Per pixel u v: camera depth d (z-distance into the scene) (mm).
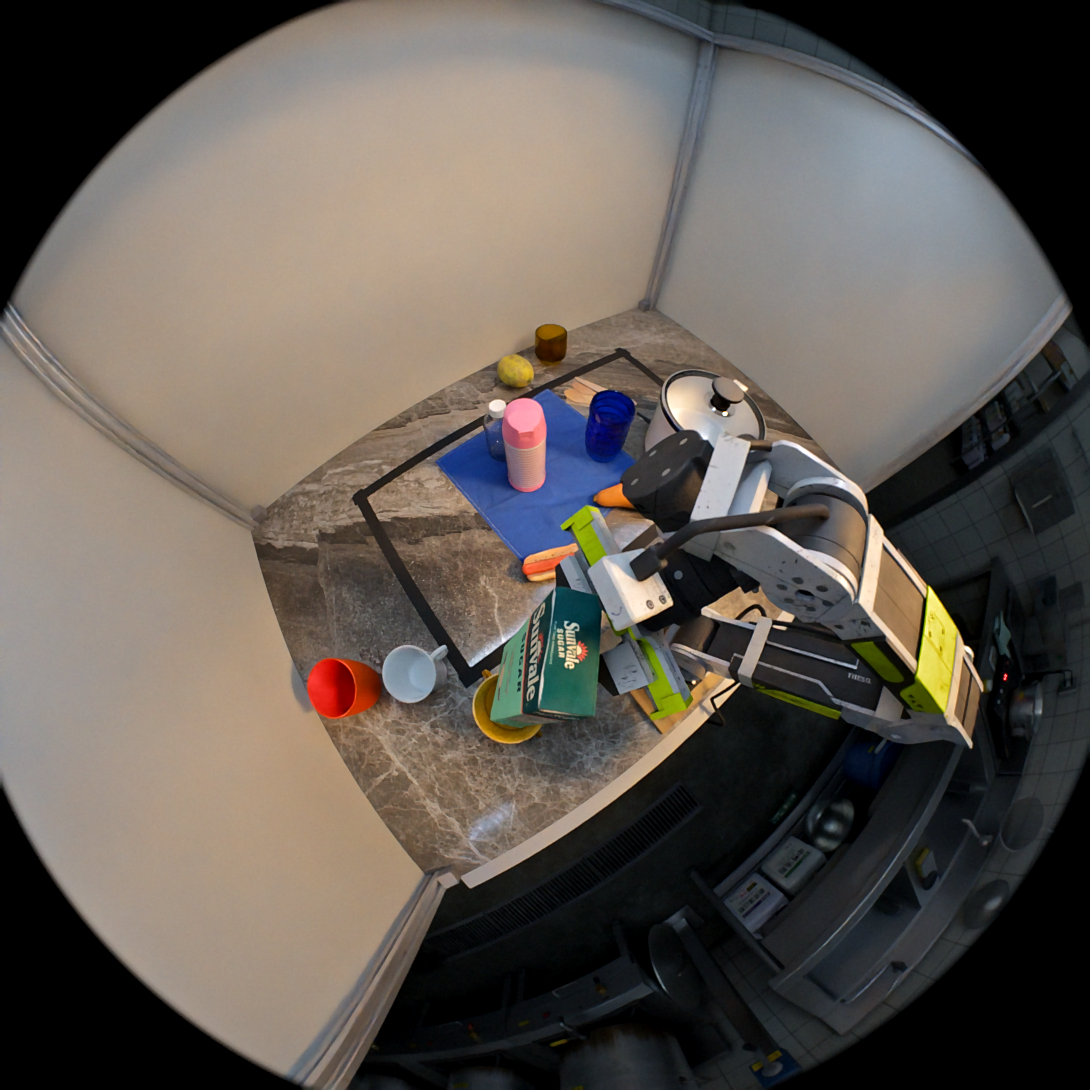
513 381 682
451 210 377
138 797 113
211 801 190
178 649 269
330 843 296
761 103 189
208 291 244
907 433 451
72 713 87
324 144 180
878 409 491
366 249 360
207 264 214
